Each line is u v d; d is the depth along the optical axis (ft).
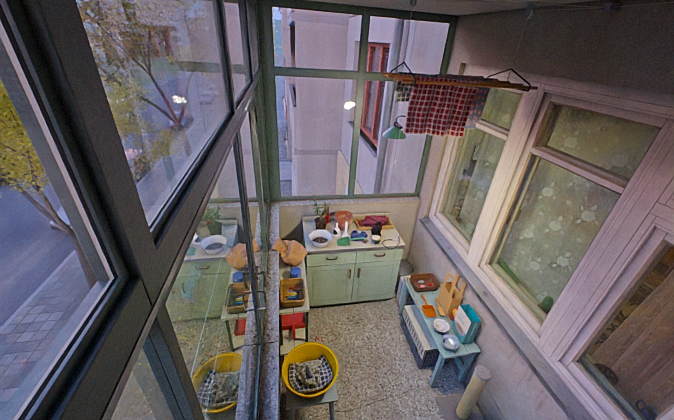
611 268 4.380
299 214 9.543
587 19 4.431
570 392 5.070
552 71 5.036
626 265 4.198
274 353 4.856
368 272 9.203
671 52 3.495
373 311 9.876
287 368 6.246
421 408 7.332
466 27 7.300
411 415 7.179
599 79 4.297
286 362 6.246
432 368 8.263
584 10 4.469
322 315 9.596
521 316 6.164
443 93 5.123
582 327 4.874
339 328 9.206
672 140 3.636
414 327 8.384
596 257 4.586
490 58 6.509
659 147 3.767
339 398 7.410
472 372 7.611
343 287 9.330
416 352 8.315
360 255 8.783
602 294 4.523
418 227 10.405
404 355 8.552
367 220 9.673
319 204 9.363
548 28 5.079
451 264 8.392
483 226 7.190
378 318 9.639
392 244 8.817
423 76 5.300
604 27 4.204
